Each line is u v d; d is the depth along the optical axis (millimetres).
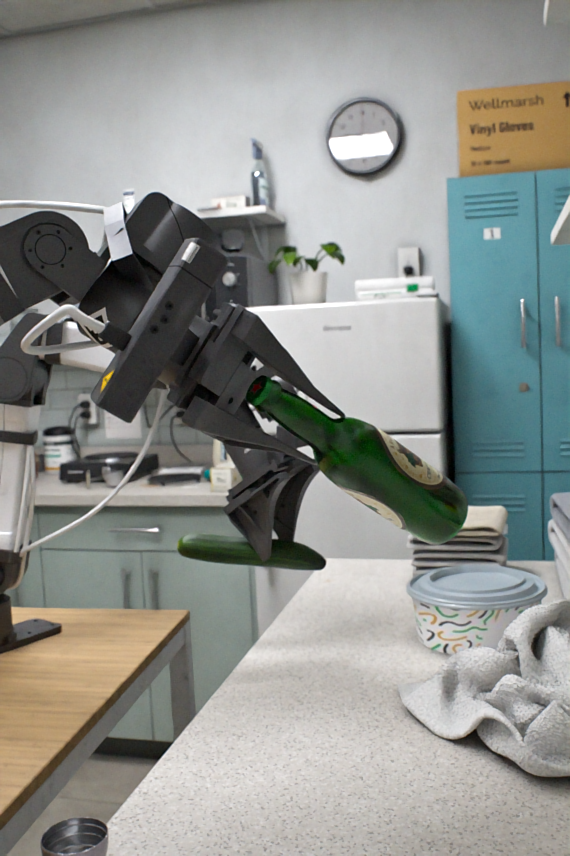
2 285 567
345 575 1457
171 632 1178
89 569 2590
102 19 3007
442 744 809
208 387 581
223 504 2417
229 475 2428
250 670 1029
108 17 2992
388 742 819
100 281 617
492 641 1029
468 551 1353
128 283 621
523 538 2381
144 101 3005
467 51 2716
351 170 2807
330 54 2826
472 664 892
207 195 2981
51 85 3089
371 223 2848
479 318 2353
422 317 2197
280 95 2882
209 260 519
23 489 1078
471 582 1116
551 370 2318
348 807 702
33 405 1102
